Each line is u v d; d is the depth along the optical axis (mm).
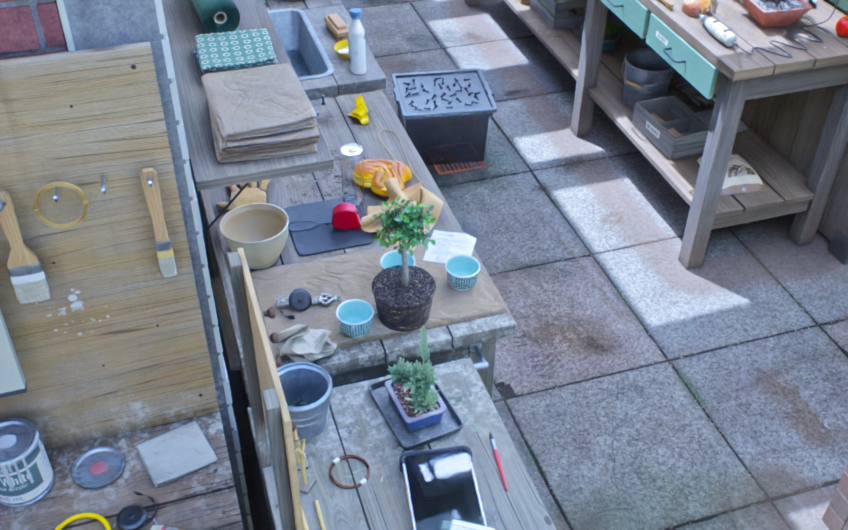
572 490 2829
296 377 1937
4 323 1567
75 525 1704
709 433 3006
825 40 3227
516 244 3739
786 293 3532
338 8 3372
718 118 3229
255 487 2823
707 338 3340
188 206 1641
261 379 1611
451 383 2033
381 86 2999
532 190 4025
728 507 2789
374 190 2497
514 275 3593
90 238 1565
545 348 3292
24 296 1552
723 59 3111
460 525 1493
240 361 1980
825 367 3238
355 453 1883
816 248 3744
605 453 2939
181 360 1792
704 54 3195
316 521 1759
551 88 4706
